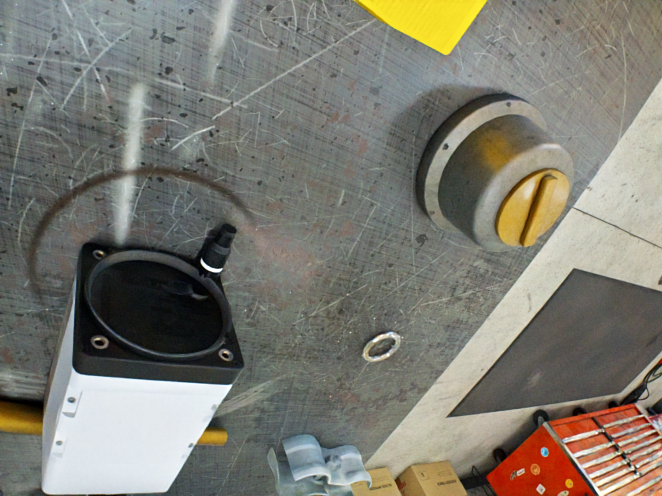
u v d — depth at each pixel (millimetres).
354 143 269
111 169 224
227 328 243
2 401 283
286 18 210
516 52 269
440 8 223
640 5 278
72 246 242
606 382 3737
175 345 221
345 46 230
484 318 452
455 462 3439
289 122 245
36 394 298
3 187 207
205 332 239
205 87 217
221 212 265
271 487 520
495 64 269
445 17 229
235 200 263
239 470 466
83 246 238
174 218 256
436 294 395
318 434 476
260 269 303
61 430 213
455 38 240
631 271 2539
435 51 249
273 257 301
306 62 228
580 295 2437
